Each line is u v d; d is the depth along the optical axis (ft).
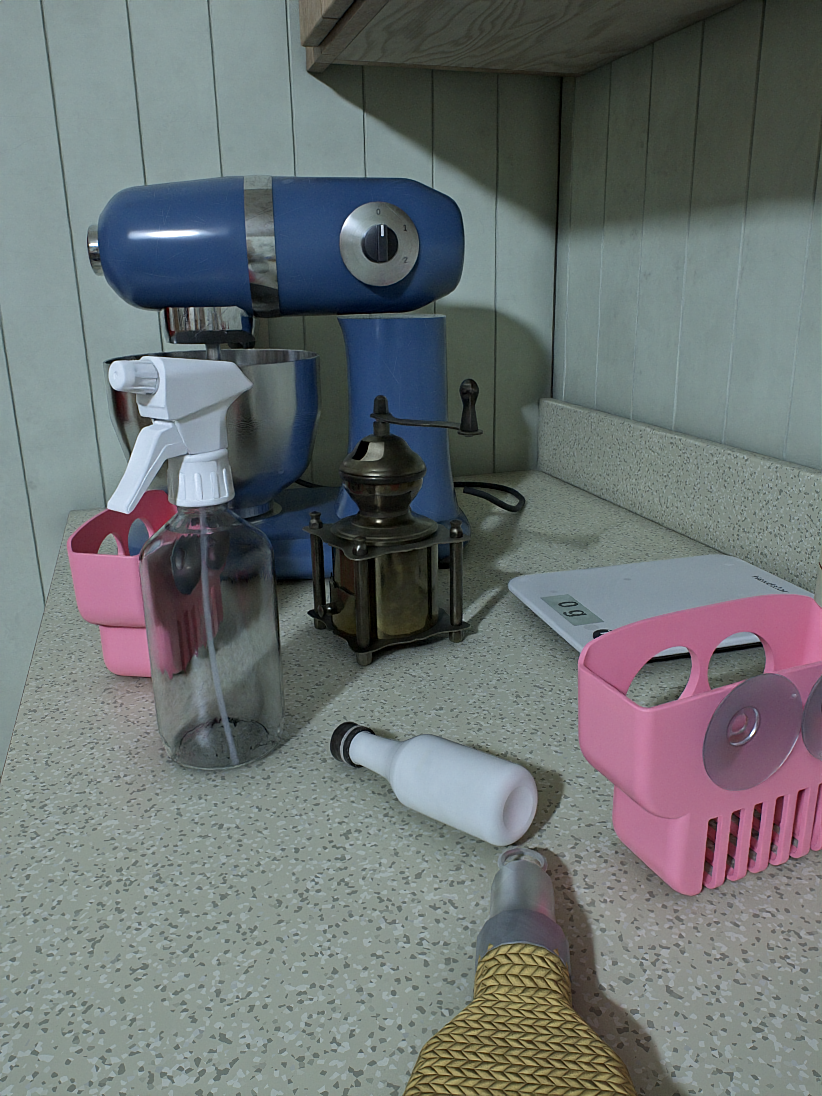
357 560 1.871
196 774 1.547
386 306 2.605
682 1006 1.039
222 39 3.087
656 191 2.961
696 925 1.168
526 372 3.811
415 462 1.966
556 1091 0.817
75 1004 1.057
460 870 1.284
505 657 2.002
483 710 1.758
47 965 1.118
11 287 3.102
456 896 1.230
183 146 3.146
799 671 1.167
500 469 3.905
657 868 1.211
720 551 2.728
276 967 1.108
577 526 3.043
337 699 1.815
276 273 2.441
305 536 2.564
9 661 3.473
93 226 2.488
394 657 2.012
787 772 1.216
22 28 2.896
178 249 2.391
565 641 2.085
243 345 3.200
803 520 2.362
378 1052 0.984
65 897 1.242
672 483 2.936
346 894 1.238
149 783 1.521
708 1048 0.982
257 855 1.325
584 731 1.212
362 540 1.879
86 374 3.260
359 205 2.440
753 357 2.586
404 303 2.596
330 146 3.299
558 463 3.736
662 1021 1.018
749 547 2.590
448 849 1.332
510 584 2.308
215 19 3.063
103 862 1.315
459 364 3.705
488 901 1.219
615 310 3.295
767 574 2.349
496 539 2.907
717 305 2.718
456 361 3.697
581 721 1.215
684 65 2.747
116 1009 1.048
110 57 2.997
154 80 3.059
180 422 1.406
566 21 2.620
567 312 3.669
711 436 2.817
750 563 2.593
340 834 1.372
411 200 2.468
